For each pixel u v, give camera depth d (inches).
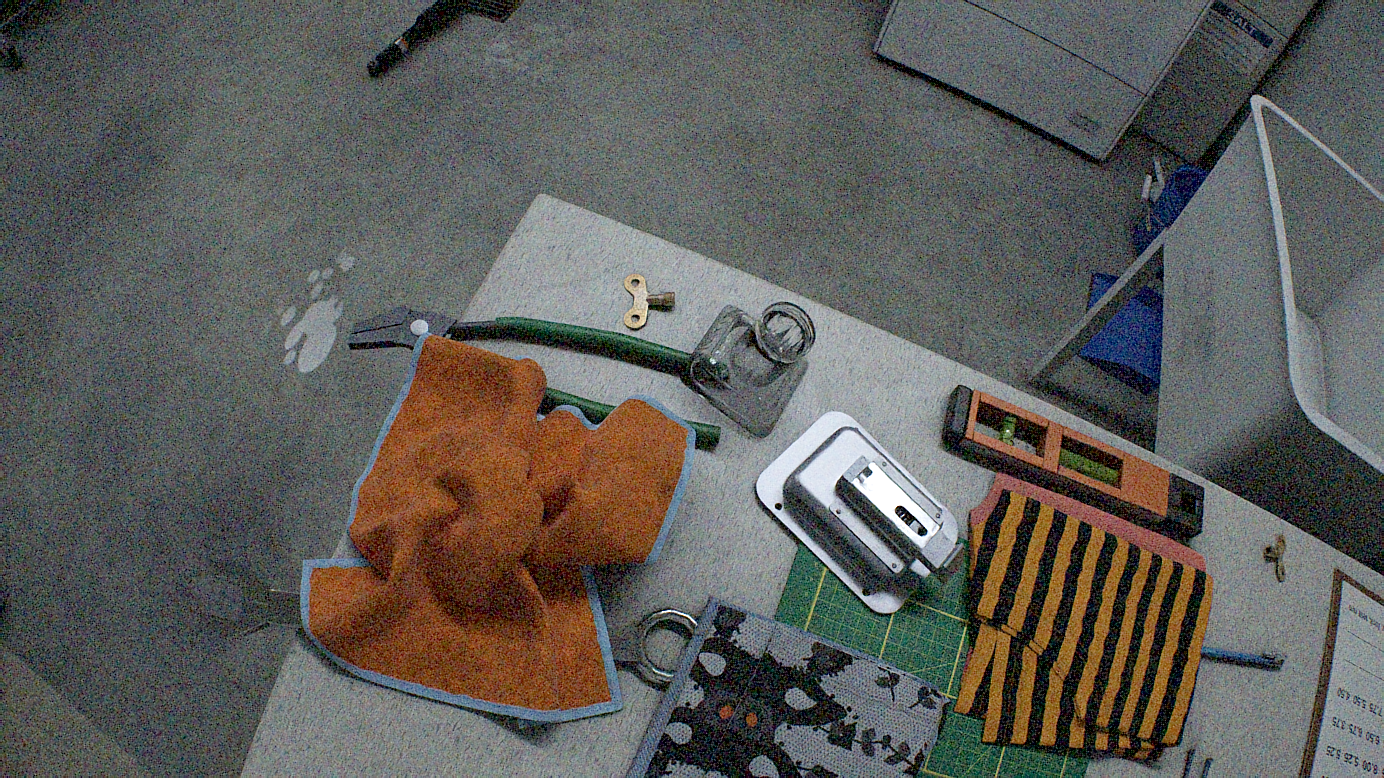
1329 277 44.66
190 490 51.55
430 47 72.88
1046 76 74.17
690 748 17.42
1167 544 21.44
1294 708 20.32
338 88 69.15
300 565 51.19
